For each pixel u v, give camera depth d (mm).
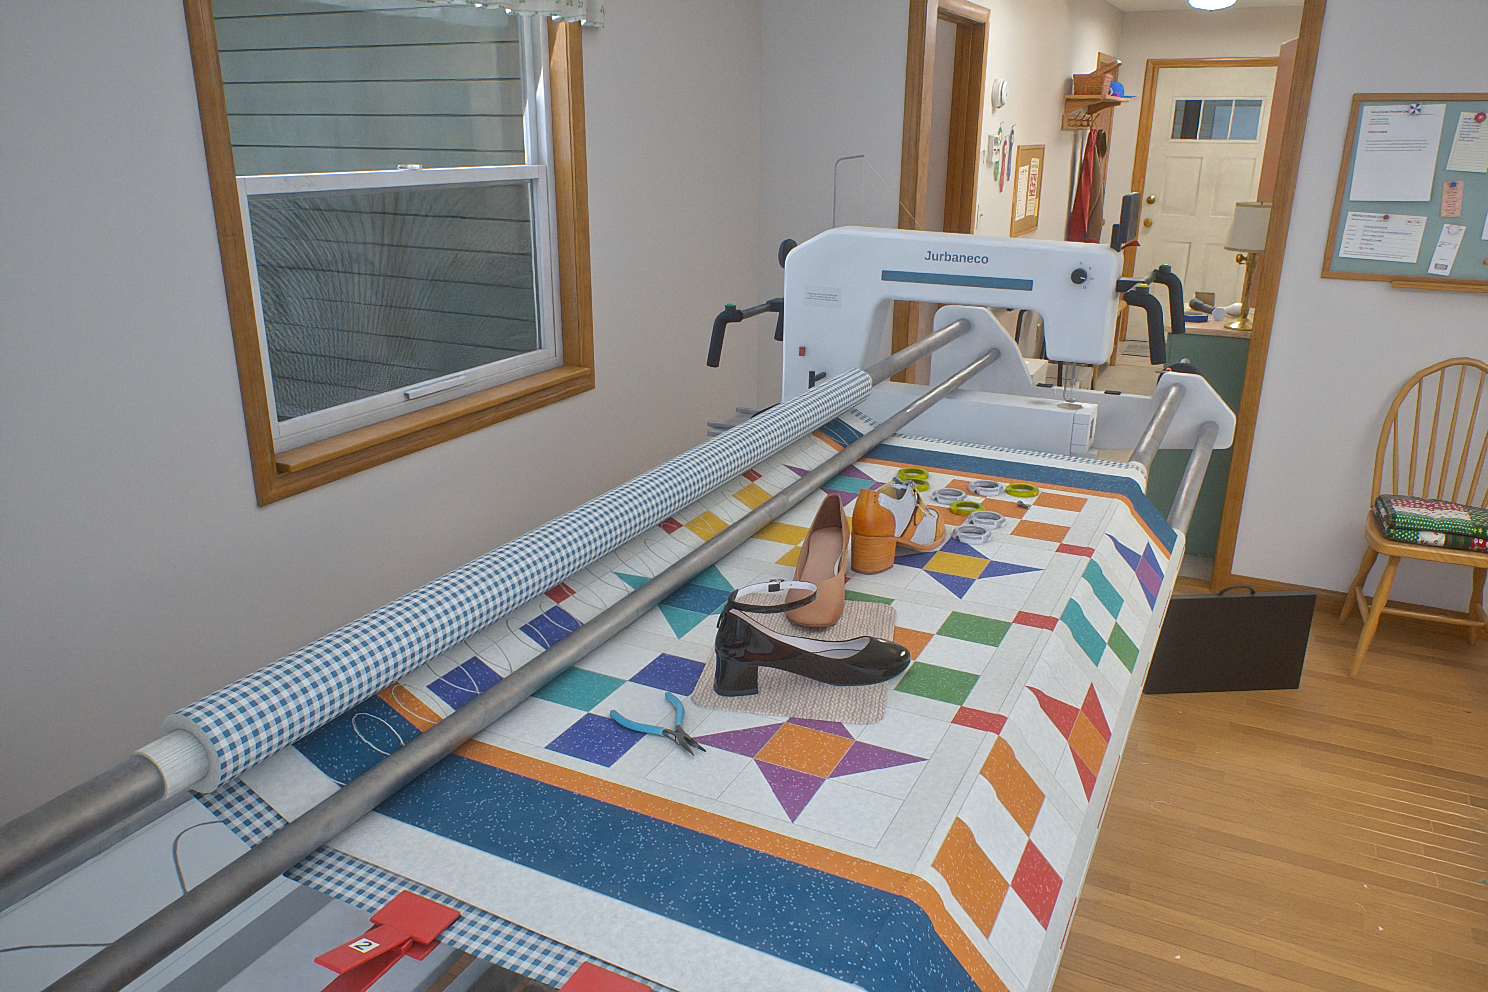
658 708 1184
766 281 4391
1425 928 2289
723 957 831
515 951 838
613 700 1200
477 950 838
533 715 1168
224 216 2150
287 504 2420
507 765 1076
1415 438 3425
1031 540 1680
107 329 1987
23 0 1775
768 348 4475
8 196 1800
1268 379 3669
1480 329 3361
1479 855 2523
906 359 2519
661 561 1535
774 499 1747
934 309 5377
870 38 3929
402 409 2779
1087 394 2905
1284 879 2436
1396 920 2312
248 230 2294
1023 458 2103
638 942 845
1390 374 3505
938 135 5124
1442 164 3275
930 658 1302
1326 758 2909
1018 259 2432
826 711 1177
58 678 2004
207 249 2145
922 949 867
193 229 2111
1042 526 1740
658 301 3726
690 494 1610
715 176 3953
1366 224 3406
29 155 1819
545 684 1233
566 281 3289
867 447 2082
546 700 1199
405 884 911
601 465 3559
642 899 891
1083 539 1686
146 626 2151
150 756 887
